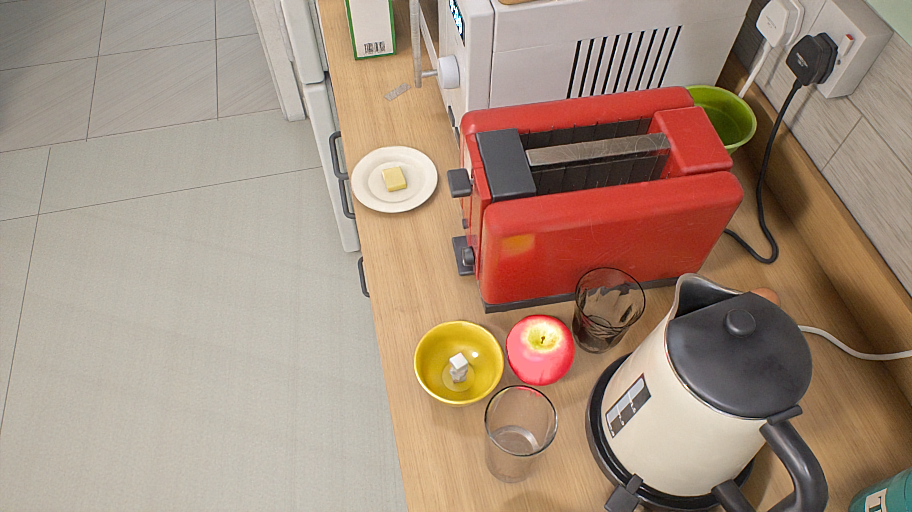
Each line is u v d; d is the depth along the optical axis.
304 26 1.214
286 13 1.184
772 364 0.505
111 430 1.612
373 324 1.781
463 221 0.793
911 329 0.694
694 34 0.780
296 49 1.253
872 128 0.713
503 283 0.710
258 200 2.032
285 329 1.773
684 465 0.576
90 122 2.232
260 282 1.860
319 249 1.925
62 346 1.745
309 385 1.680
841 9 0.684
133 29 2.525
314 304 1.818
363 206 0.878
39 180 2.082
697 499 0.647
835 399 0.720
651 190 0.649
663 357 0.531
